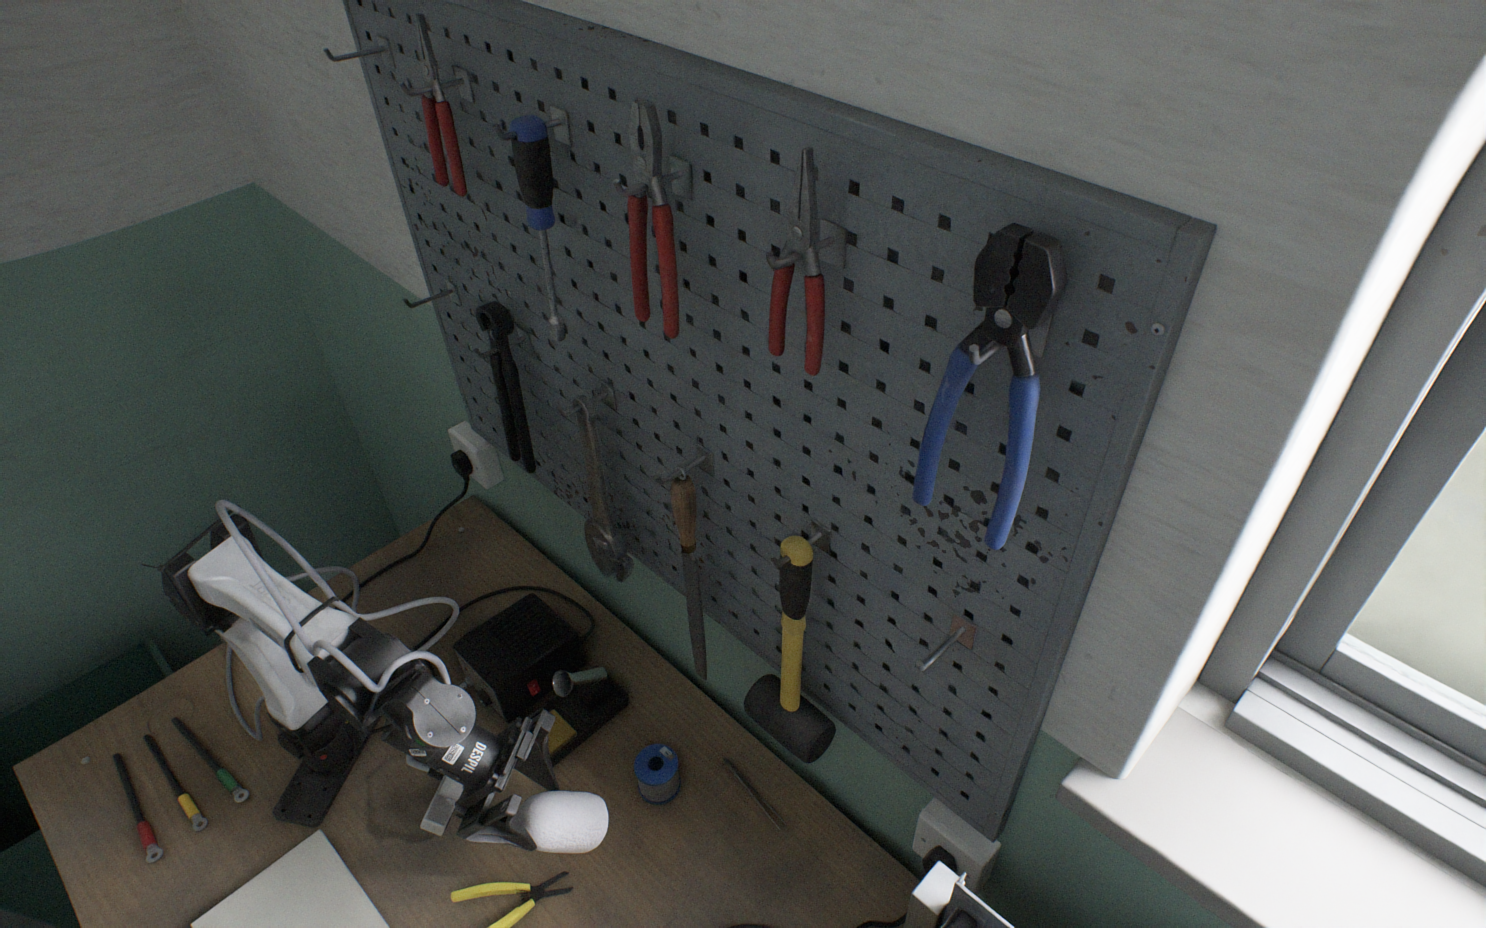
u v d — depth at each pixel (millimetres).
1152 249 493
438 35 912
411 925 1084
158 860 1145
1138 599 657
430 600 1028
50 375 1611
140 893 1116
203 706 1316
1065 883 924
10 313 1530
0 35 1387
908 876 1120
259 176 1667
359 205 1369
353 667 825
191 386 1806
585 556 1452
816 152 631
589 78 771
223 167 1660
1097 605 690
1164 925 839
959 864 990
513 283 1080
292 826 1178
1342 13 395
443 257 1190
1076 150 517
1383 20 387
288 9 1194
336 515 2211
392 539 2374
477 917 1091
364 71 1074
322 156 1378
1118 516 631
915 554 786
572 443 1202
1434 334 561
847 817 1234
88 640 1890
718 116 682
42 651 1834
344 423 2108
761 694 1033
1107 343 544
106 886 1125
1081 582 659
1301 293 468
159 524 1889
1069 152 520
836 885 1114
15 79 1412
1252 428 526
